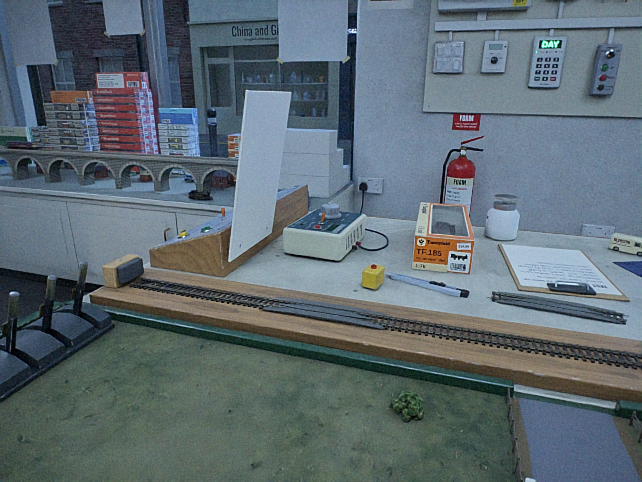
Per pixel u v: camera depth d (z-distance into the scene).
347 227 0.759
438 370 0.430
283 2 2.439
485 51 2.083
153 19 2.681
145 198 2.134
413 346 0.460
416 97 2.295
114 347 0.483
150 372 0.440
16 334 0.462
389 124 2.381
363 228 0.843
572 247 0.825
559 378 0.411
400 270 0.708
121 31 2.804
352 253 0.783
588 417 0.380
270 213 0.770
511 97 2.142
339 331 0.488
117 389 0.414
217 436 0.358
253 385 0.422
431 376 0.428
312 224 0.774
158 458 0.335
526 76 2.093
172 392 0.410
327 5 2.373
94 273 2.410
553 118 2.129
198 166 2.154
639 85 1.964
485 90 2.168
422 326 0.497
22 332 0.465
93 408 0.387
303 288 0.639
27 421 0.371
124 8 2.746
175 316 0.537
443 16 2.122
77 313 0.504
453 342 0.468
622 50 1.943
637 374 0.414
